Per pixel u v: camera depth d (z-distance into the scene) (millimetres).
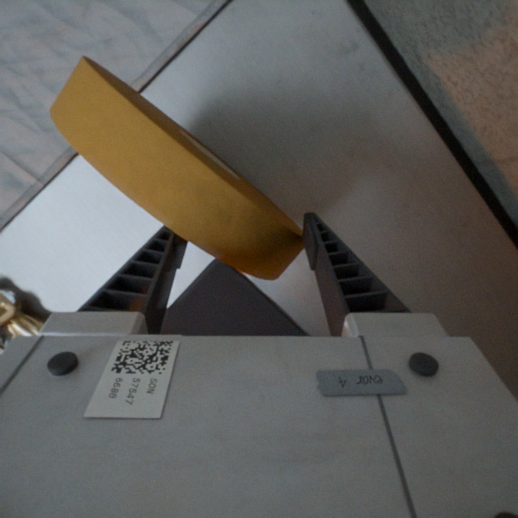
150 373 79
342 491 60
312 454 65
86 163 299
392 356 85
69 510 56
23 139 295
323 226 168
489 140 266
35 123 291
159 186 144
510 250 289
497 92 225
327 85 273
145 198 145
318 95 275
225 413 71
